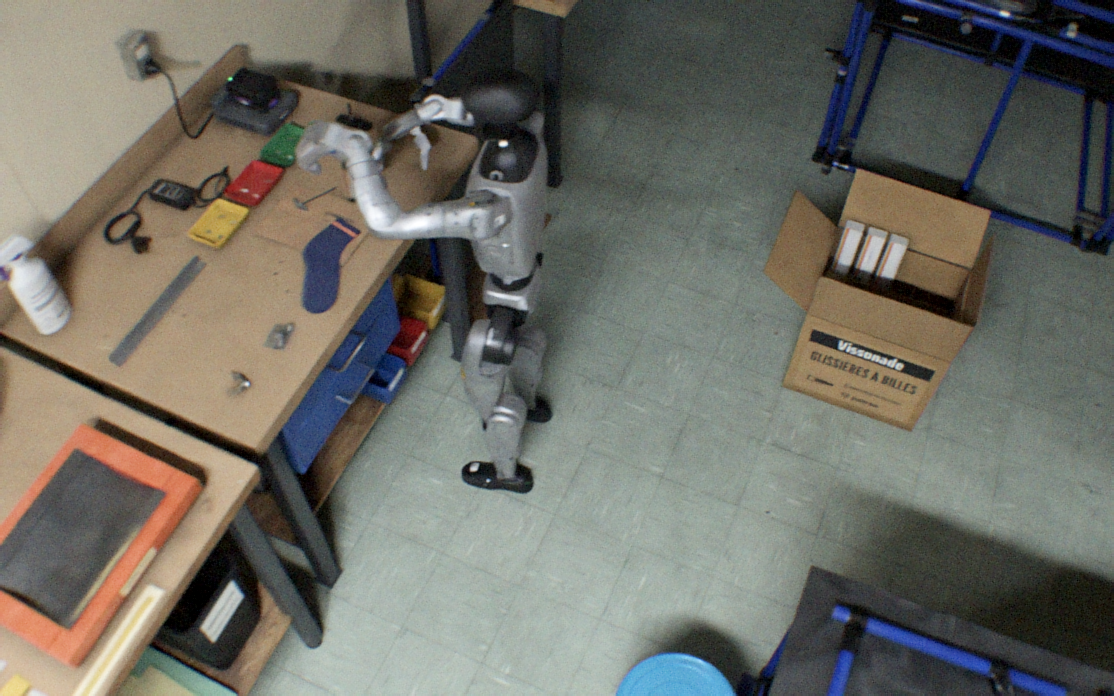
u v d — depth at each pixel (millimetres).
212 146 2279
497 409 2364
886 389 2696
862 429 2802
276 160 2220
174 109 2243
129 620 1512
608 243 3235
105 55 2003
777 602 2480
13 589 1507
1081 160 3338
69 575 1531
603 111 3643
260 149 2271
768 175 3443
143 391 1851
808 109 3669
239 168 2232
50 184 1981
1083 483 2688
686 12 4045
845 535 2596
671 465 2728
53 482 1605
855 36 2890
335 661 2376
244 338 1932
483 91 1695
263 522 2368
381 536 2587
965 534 2595
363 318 2109
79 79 1956
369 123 2306
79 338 1928
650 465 2727
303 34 2681
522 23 3983
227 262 2055
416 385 2885
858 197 2773
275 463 1984
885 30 3771
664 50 3879
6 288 1921
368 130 2304
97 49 1974
